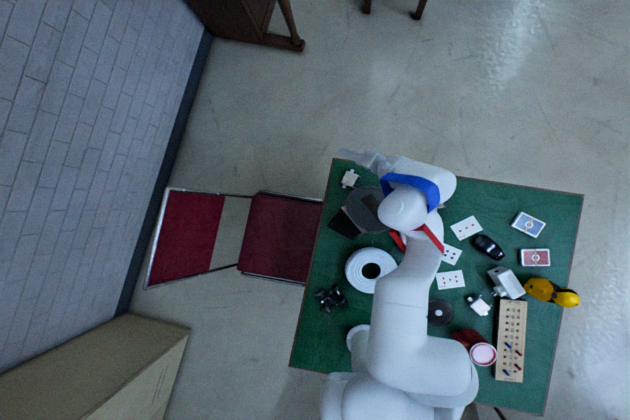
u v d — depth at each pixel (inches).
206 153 69.72
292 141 68.59
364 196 35.11
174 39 59.05
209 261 44.25
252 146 69.12
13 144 37.24
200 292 68.23
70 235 48.91
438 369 14.70
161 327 65.68
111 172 53.36
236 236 68.33
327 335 38.20
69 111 42.88
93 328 59.88
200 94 70.50
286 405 65.83
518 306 36.20
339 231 37.67
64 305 51.74
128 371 50.11
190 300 68.28
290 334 66.52
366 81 68.20
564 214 37.13
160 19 54.19
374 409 16.60
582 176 64.30
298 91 69.07
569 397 62.34
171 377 63.11
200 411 66.93
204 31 67.27
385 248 38.28
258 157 68.90
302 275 48.95
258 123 69.29
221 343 67.37
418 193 18.40
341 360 37.95
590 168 64.27
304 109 68.78
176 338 62.75
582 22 65.85
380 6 68.84
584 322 62.86
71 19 39.61
